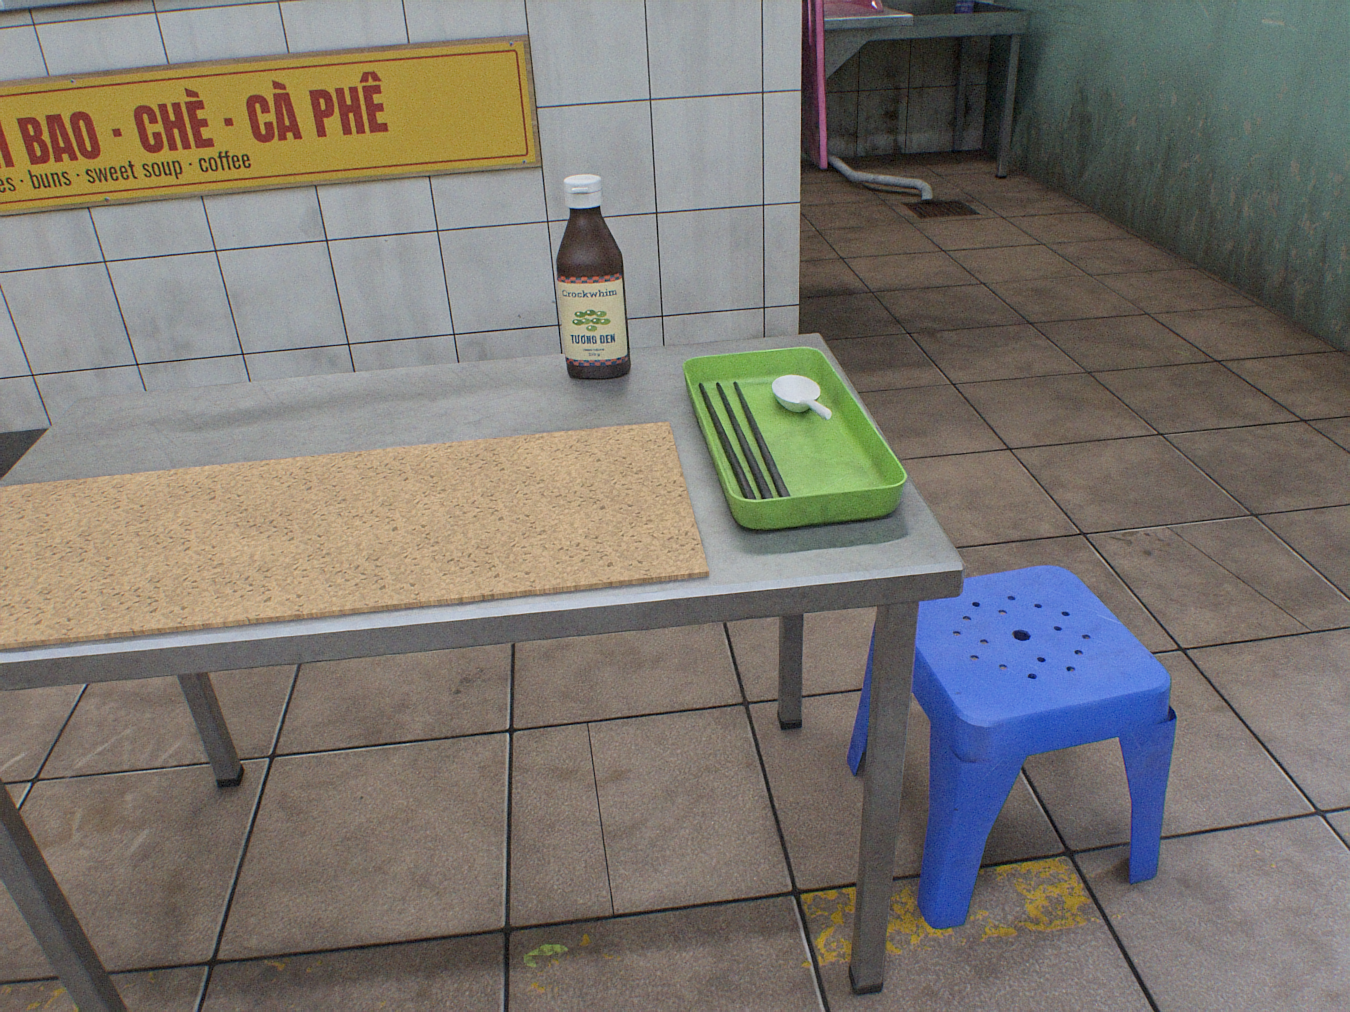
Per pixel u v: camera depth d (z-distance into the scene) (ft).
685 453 2.770
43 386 6.259
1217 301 8.227
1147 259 9.213
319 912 3.501
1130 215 10.005
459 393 3.185
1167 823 3.663
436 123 5.763
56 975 3.302
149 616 2.200
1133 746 3.154
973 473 5.948
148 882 3.632
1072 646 3.276
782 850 3.658
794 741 4.129
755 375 3.138
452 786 3.998
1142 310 8.112
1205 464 5.922
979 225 10.337
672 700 4.376
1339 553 5.075
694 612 2.244
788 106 5.977
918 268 9.222
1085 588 3.543
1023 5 11.744
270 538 2.460
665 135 5.977
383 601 2.212
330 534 2.463
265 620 2.184
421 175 5.897
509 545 2.385
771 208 6.270
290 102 5.608
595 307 3.095
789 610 2.270
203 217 5.882
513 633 2.221
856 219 10.701
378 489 2.647
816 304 8.514
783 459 2.702
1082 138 10.766
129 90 5.468
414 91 5.663
